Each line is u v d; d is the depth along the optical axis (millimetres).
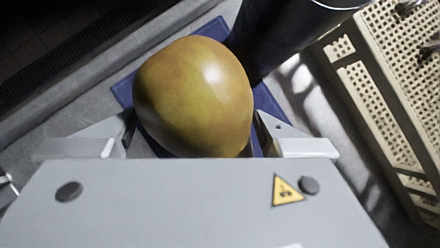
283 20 156
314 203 53
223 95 73
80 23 1115
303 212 50
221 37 318
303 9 136
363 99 336
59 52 1113
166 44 313
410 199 332
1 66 1093
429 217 341
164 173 56
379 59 238
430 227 328
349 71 327
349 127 346
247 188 55
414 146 264
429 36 334
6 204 308
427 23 333
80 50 1122
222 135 80
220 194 53
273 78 330
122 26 1133
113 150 74
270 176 58
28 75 1106
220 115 74
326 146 80
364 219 50
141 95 76
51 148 69
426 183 349
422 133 248
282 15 151
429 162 258
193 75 69
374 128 318
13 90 1101
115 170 56
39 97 275
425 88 344
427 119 342
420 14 332
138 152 319
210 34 316
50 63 1112
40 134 305
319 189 54
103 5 1119
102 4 1119
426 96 341
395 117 263
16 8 1081
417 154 267
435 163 252
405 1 317
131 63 311
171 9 283
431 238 372
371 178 355
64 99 286
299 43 183
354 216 51
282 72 331
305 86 335
